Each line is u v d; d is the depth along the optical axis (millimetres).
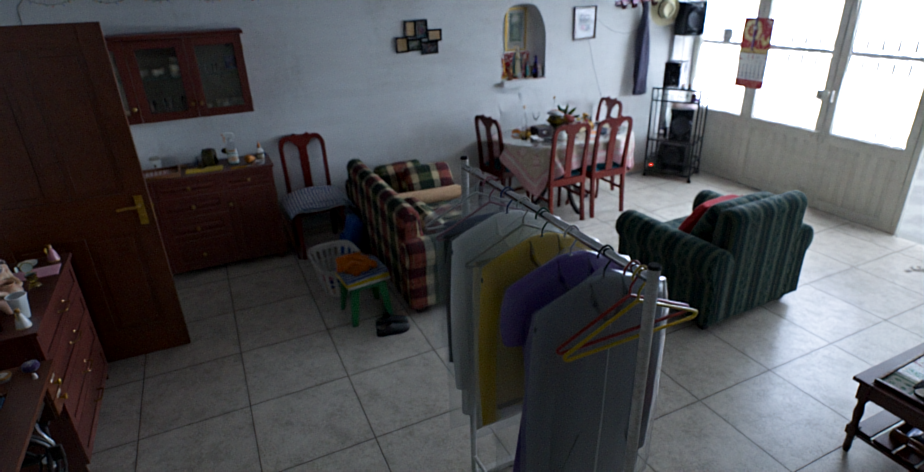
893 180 4842
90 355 3094
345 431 2951
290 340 3737
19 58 2814
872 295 4029
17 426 1975
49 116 2962
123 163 3172
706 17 5990
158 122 4426
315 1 4603
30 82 2876
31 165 3004
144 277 3454
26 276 2688
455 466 2713
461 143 5672
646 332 1239
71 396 2670
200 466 2762
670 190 6158
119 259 3357
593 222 5408
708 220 3603
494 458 2752
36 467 2587
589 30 5831
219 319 4004
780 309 3898
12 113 2888
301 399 3193
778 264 3738
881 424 2676
